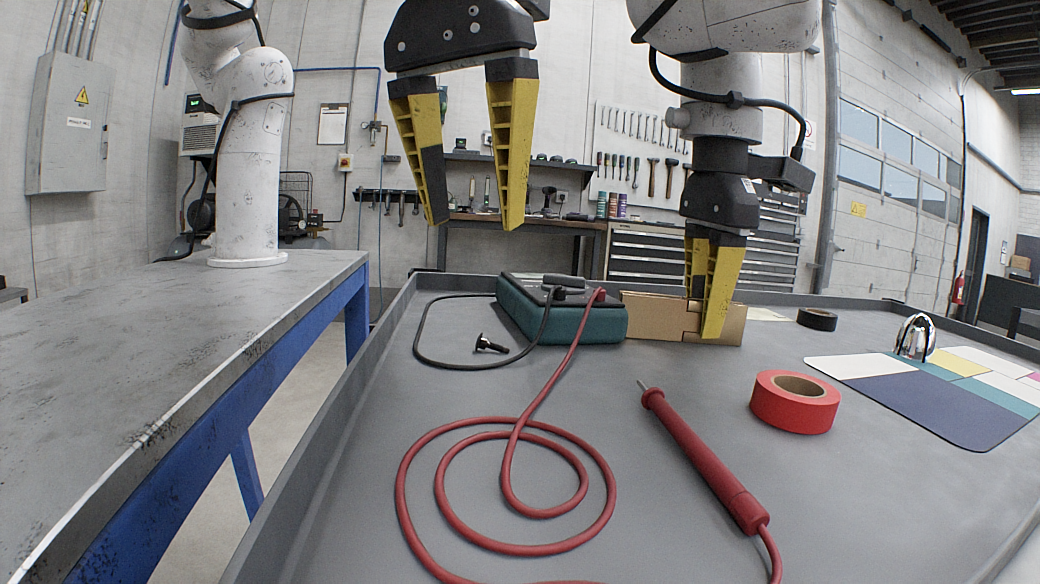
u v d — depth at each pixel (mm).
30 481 66
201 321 255
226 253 477
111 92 1536
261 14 2462
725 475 148
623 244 2745
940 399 229
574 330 334
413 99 236
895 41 3223
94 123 1461
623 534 131
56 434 93
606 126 3040
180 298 307
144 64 1909
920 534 103
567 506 142
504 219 245
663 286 552
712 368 305
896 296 3881
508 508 143
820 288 3592
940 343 413
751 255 2943
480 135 2961
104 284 323
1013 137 3949
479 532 129
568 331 333
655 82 3036
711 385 271
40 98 1027
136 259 2238
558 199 3096
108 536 81
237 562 72
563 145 3060
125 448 104
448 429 194
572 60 2918
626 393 254
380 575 104
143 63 1895
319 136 2775
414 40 211
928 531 103
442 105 2793
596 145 3063
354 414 198
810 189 326
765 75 3134
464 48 200
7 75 784
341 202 2921
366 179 2913
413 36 210
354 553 111
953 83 3478
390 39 218
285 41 2560
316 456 139
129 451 104
